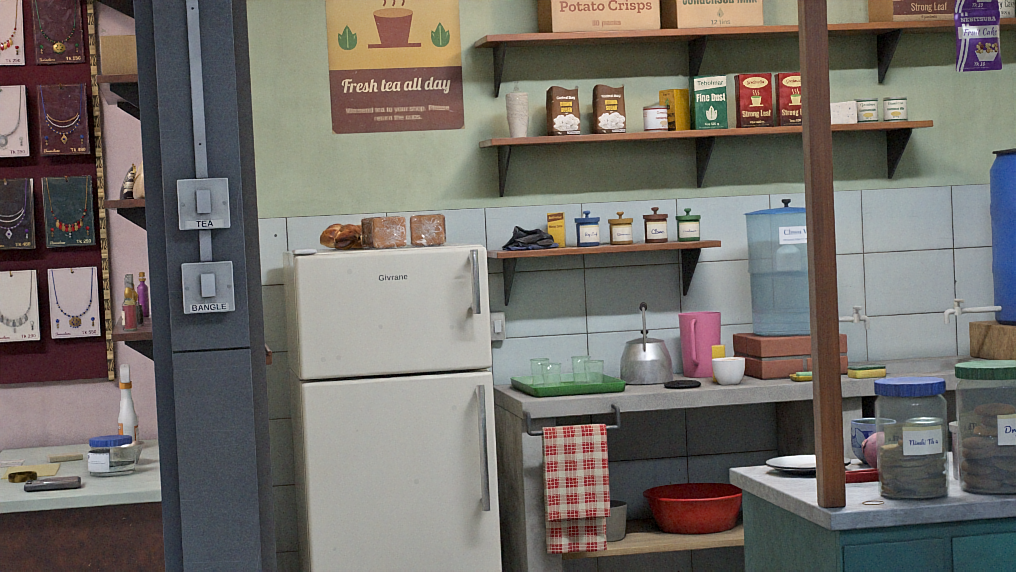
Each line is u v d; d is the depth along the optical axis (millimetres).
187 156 2919
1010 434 3250
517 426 5249
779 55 5798
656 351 5469
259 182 5530
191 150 2920
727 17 5538
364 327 4998
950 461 3680
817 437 3217
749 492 3670
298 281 4964
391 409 5018
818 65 3170
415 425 5031
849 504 3234
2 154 5051
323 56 5550
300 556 5418
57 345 5135
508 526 5484
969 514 3204
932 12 5662
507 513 5489
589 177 5705
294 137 5543
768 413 5833
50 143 5071
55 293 5105
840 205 5850
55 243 5105
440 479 5049
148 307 4865
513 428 5314
